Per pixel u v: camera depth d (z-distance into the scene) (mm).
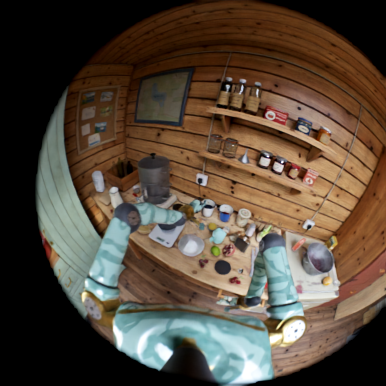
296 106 597
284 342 84
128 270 961
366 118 398
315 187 809
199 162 984
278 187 902
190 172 1054
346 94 395
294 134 539
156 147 1027
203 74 623
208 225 913
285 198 926
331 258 638
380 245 317
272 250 269
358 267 438
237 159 777
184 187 1156
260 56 466
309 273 623
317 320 714
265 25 172
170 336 72
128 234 194
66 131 272
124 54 275
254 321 129
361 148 531
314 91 496
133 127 984
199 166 1002
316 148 612
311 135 656
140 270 1038
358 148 544
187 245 695
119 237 172
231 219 1047
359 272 401
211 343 77
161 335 65
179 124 845
